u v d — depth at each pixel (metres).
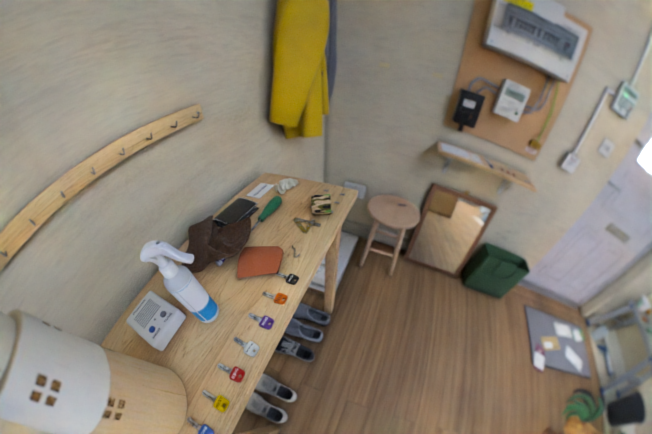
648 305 0.561
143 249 0.202
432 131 0.880
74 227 0.216
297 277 0.412
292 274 0.416
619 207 0.608
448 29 0.486
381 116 0.921
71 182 0.182
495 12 0.311
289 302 0.380
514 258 1.146
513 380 0.937
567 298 1.282
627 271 0.762
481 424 0.809
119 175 0.271
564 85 0.398
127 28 0.132
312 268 0.431
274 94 0.531
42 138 0.113
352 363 1.039
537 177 0.772
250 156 0.623
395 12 0.503
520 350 1.050
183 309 0.357
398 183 1.188
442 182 1.066
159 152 0.334
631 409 0.441
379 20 0.552
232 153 0.544
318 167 1.197
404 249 1.550
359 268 1.430
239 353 0.316
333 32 0.579
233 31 0.319
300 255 0.451
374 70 0.749
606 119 0.363
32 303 0.156
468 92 0.617
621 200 0.577
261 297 0.384
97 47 0.113
